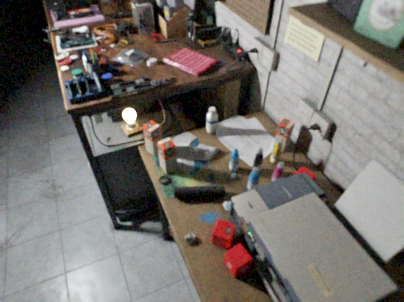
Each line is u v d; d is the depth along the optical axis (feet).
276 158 4.047
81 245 5.927
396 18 1.989
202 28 5.249
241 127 4.688
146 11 5.580
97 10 5.852
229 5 4.945
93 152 4.997
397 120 2.851
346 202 2.998
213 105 7.065
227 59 4.998
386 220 2.659
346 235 2.798
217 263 3.142
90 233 6.116
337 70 3.352
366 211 2.819
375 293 2.435
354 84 3.194
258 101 5.120
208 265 3.125
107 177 5.359
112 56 4.991
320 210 2.990
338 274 2.542
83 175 7.188
